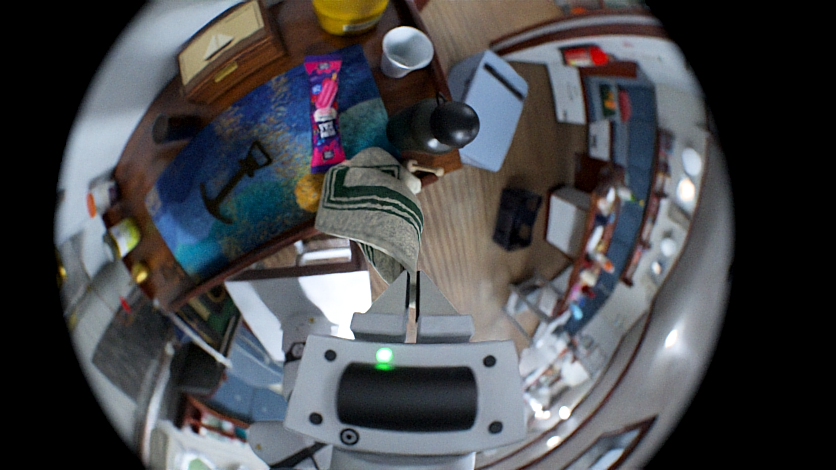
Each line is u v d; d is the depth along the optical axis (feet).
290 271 1.433
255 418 2.938
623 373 2.502
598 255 3.193
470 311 6.951
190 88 0.391
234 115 0.715
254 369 3.197
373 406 0.165
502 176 4.573
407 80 0.884
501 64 2.154
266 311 1.432
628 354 3.322
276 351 1.707
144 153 0.498
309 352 0.251
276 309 1.446
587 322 6.446
